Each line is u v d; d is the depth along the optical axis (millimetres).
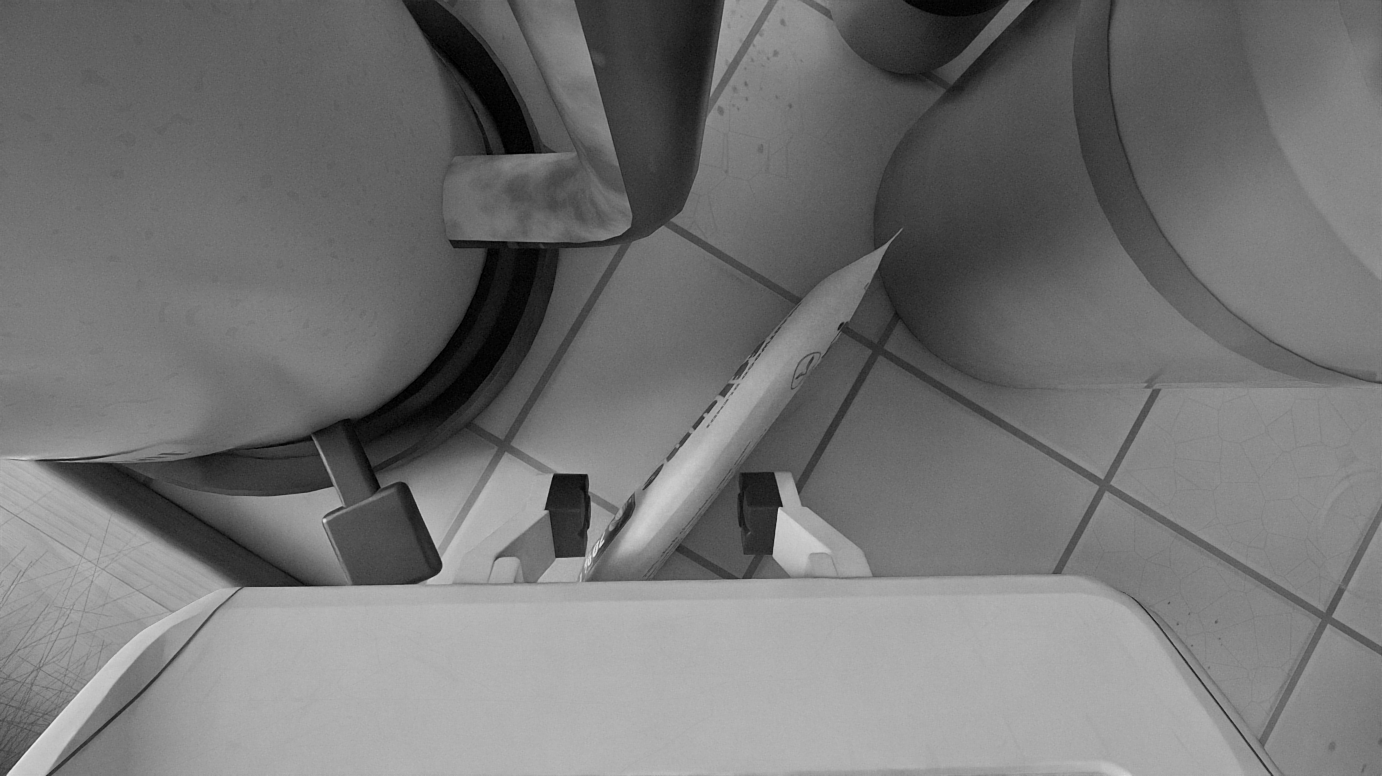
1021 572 216
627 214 115
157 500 199
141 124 74
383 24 123
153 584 184
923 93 220
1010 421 218
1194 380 133
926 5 176
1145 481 220
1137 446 220
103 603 183
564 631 110
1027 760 91
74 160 69
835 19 209
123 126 72
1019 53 131
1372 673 221
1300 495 222
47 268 73
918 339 211
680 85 68
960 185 152
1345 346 93
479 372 190
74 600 183
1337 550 222
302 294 111
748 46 218
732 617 113
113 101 70
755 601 116
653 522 150
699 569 211
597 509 210
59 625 182
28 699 181
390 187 122
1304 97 73
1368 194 72
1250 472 221
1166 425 220
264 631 109
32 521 183
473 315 186
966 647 108
